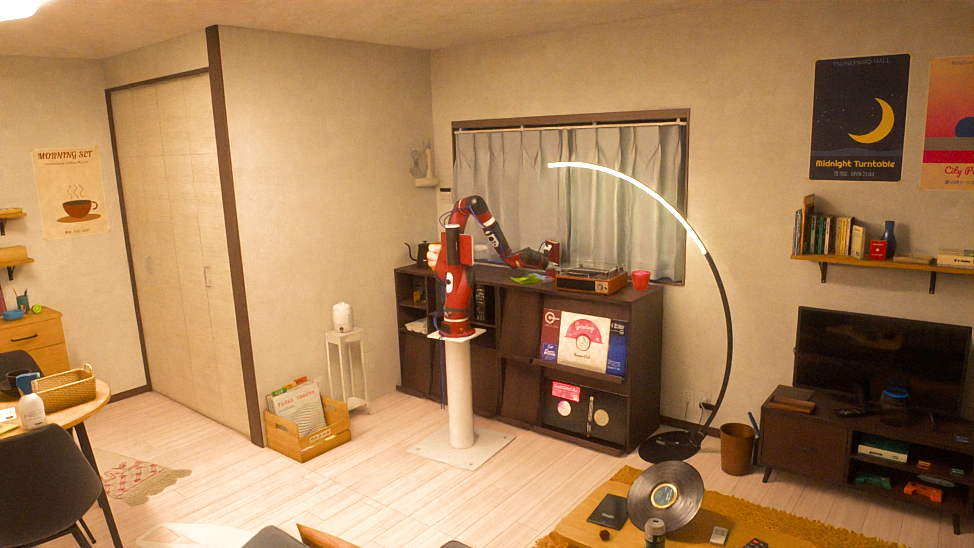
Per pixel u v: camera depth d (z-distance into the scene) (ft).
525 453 11.884
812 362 10.283
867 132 9.713
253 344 12.010
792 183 10.544
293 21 10.842
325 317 13.296
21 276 13.085
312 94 12.458
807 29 9.962
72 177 13.668
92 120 13.862
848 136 9.889
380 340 14.606
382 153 14.060
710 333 11.918
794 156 10.446
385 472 11.347
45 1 8.417
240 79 11.226
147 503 10.474
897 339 9.444
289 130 12.139
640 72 11.822
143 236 14.192
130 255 14.768
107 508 8.672
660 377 12.485
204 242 12.485
